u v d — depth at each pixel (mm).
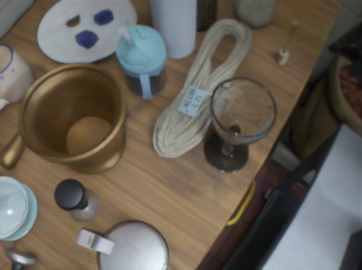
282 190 1019
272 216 1028
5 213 492
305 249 547
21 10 638
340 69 824
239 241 1250
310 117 943
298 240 553
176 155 485
